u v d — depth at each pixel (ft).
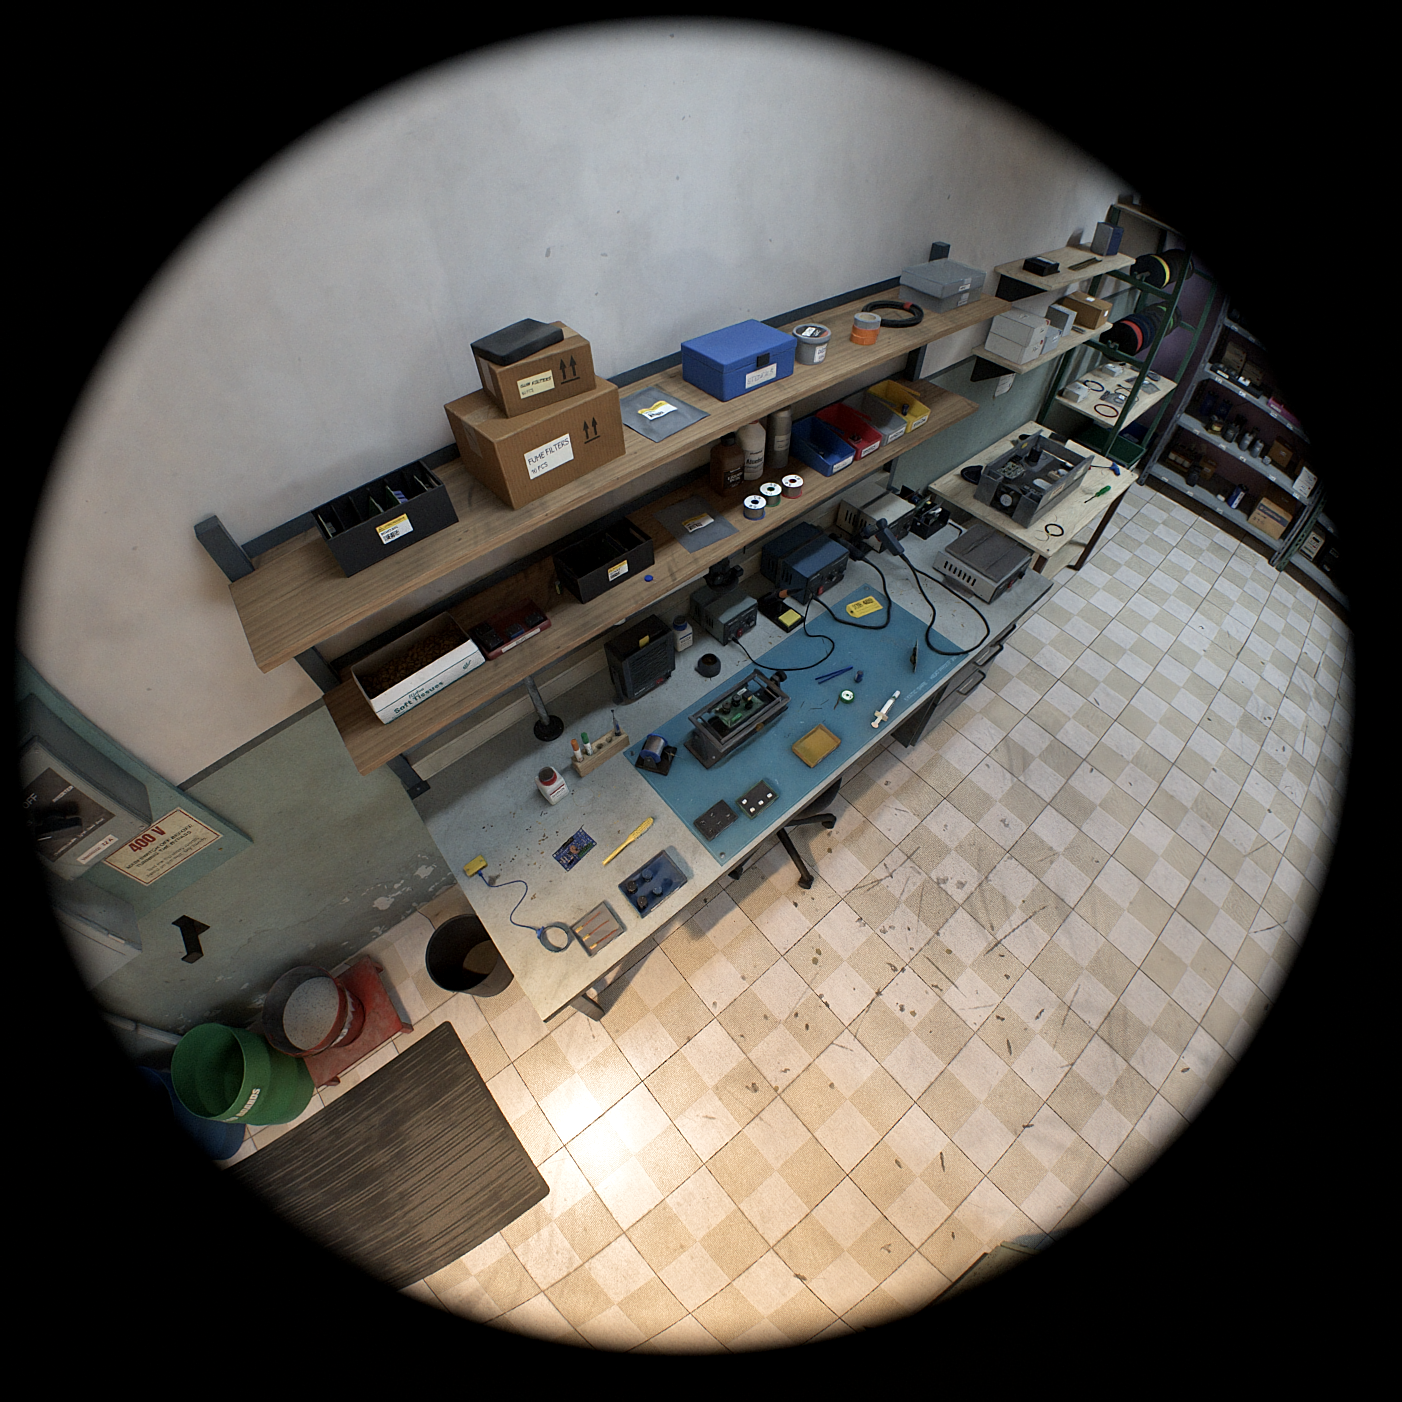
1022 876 6.842
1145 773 7.557
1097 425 11.326
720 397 3.773
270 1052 5.177
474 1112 5.571
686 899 4.326
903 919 6.631
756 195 3.652
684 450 3.523
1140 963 6.111
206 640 3.192
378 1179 5.150
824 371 4.021
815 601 6.098
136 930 3.569
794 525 6.416
